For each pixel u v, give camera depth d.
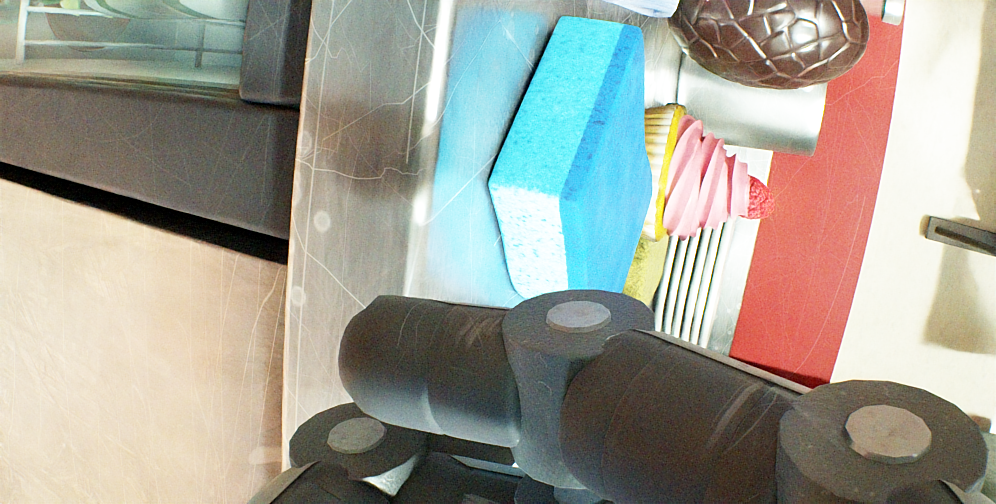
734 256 0.684
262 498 0.079
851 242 0.652
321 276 0.170
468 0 0.151
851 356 0.671
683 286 0.510
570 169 0.178
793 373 0.700
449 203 0.166
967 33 0.560
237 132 0.212
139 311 0.248
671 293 0.520
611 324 0.069
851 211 0.647
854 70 0.619
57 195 0.263
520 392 0.069
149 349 0.250
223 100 0.215
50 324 0.280
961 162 0.588
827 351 0.681
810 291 0.679
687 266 0.508
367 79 0.155
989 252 0.534
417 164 0.154
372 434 0.090
